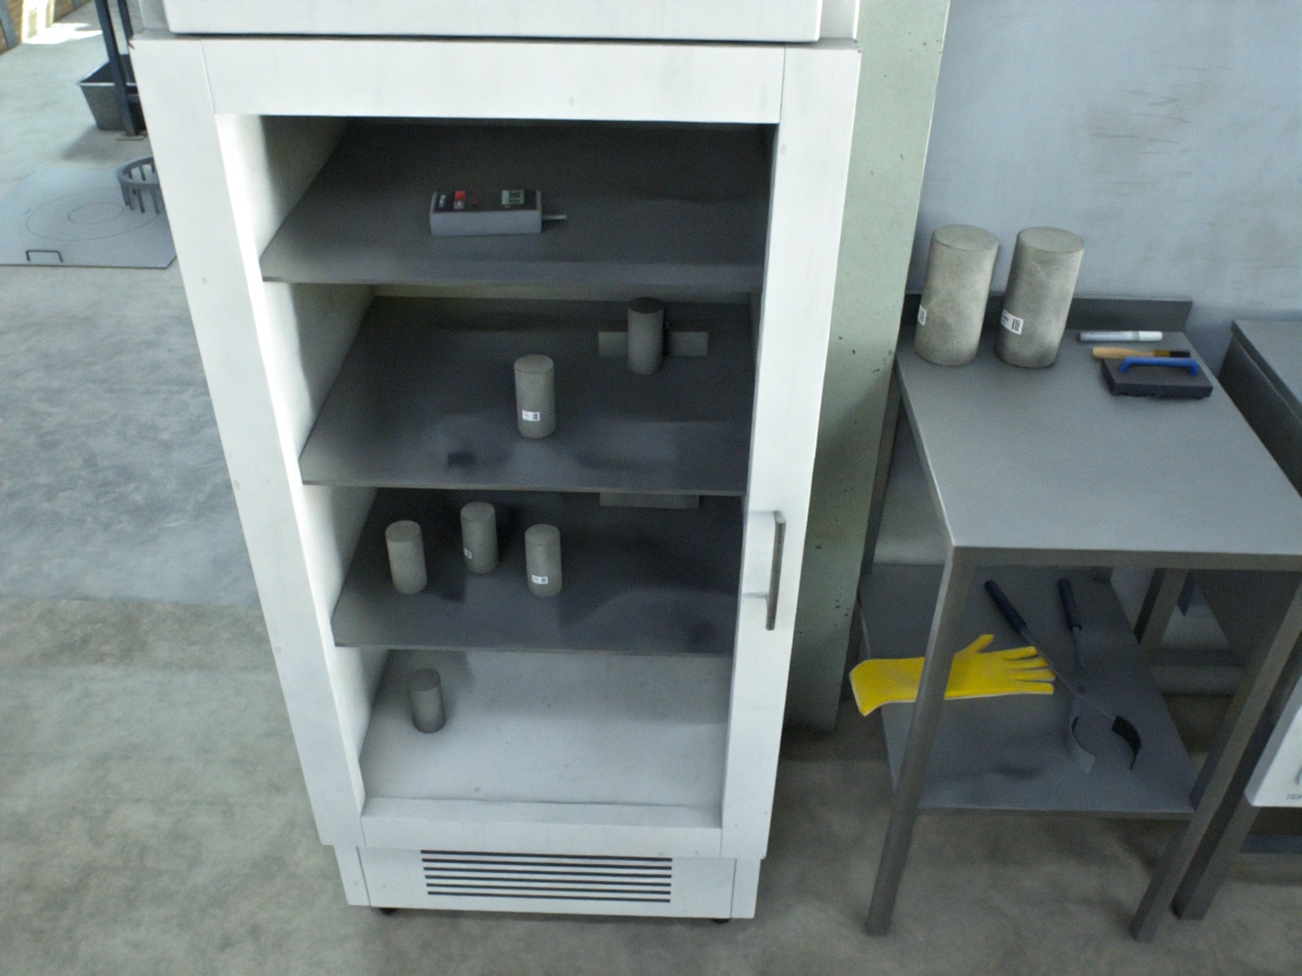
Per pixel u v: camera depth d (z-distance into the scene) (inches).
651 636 64.16
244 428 51.81
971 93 67.85
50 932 77.40
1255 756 69.90
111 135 203.00
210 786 87.67
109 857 82.34
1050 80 67.25
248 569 108.24
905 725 75.22
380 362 66.29
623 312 71.51
